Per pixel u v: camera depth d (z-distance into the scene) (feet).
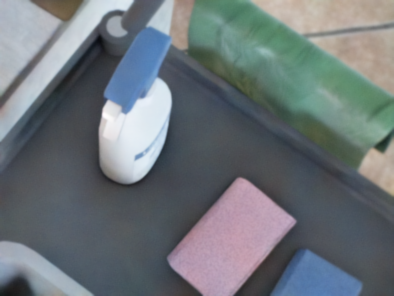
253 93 3.609
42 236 3.336
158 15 5.084
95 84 3.503
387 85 6.511
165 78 3.516
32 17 3.772
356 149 3.461
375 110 3.158
